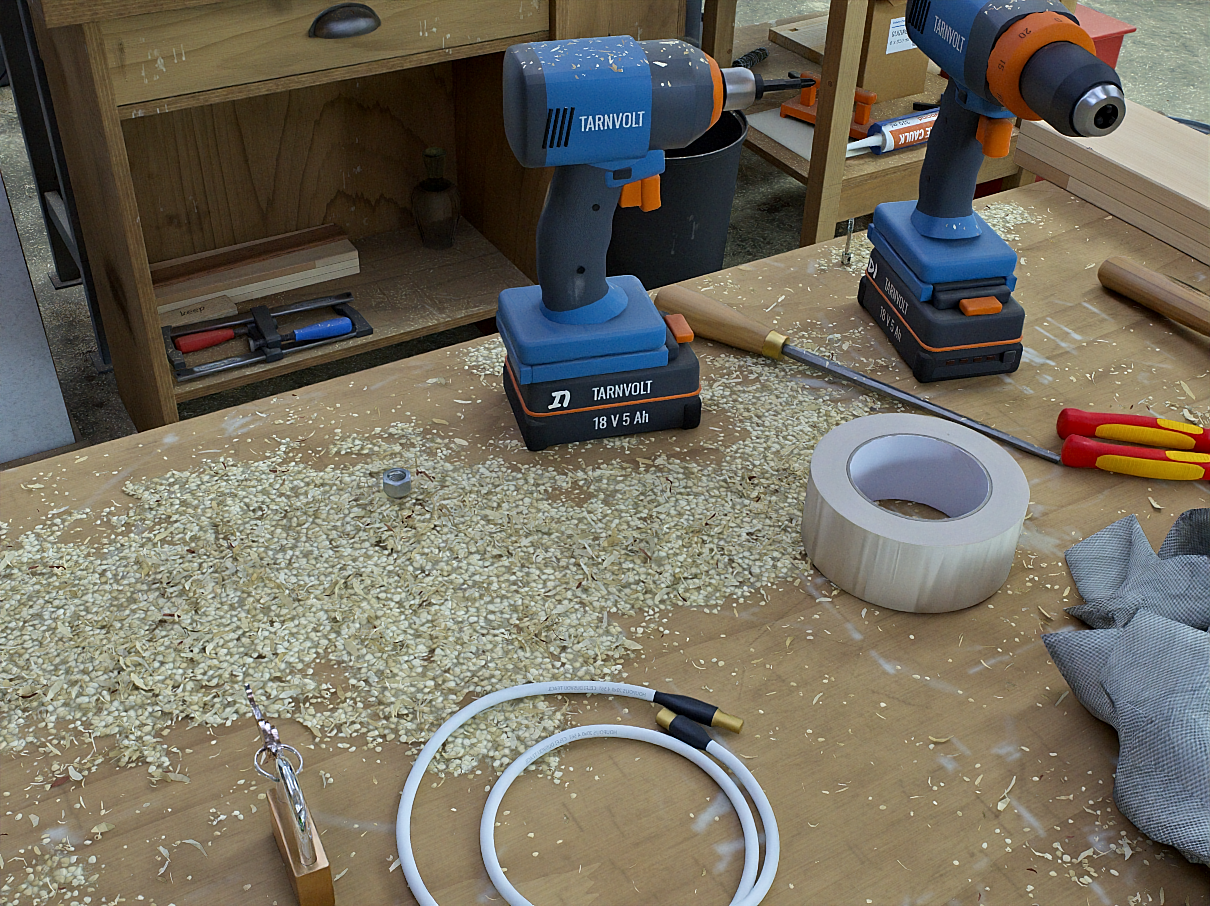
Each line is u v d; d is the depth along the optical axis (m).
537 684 0.679
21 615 0.717
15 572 0.743
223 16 1.753
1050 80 0.750
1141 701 0.624
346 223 2.421
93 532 0.774
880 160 2.534
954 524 0.723
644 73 0.728
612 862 0.605
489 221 2.418
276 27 1.797
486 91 2.271
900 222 0.937
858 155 2.549
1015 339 0.914
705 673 0.699
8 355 2.092
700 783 0.642
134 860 0.598
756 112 2.698
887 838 0.619
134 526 0.779
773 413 0.887
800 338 0.963
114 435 2.309
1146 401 0.911
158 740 0.652
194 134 2.189
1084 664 0.665
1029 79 0.767
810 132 2.627
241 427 0.859
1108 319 0.996
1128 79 3.757
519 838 0.614
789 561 0.769
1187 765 0.600
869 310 0.984
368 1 1.844
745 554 0.772
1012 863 0.610
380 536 0.772
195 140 2.195
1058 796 0.642
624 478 0.827
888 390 0.895
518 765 0.639
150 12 1.649
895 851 0.614
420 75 2.341
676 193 2.278
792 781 0.644
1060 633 0.676
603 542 0.769
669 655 0.709
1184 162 1.116
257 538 0.771
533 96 0.715
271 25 1.792
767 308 0.995
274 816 0.585
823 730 0.670
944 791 0.642
